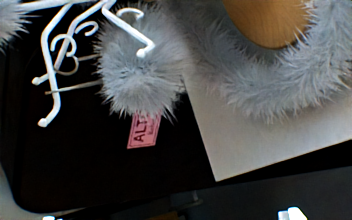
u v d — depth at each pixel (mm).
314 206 2195
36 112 1010
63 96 1010
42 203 1116
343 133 689
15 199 1100
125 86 622
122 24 577
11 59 1018
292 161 1272
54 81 600
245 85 708
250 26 738
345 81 673
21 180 1073
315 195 2182
